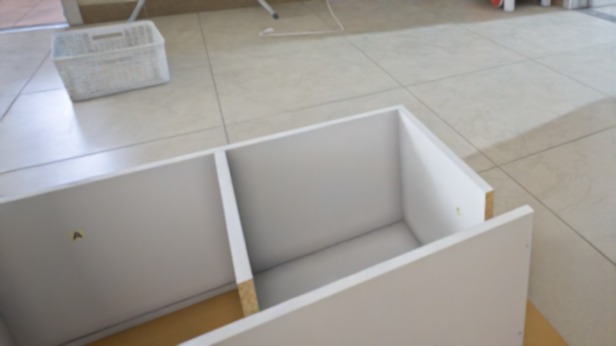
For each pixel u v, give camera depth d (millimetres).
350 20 2533
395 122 879
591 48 2105
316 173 828
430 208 818
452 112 1490
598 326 759
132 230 699
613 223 995
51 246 651
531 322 760
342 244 902
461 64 1902
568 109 1515
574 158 1237
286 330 456
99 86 1570
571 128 1393
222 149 732
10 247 626
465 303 586
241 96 1596
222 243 780
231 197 618
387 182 916
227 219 577
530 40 2212
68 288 680
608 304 800
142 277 730
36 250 643
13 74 1772
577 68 1866
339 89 1657
